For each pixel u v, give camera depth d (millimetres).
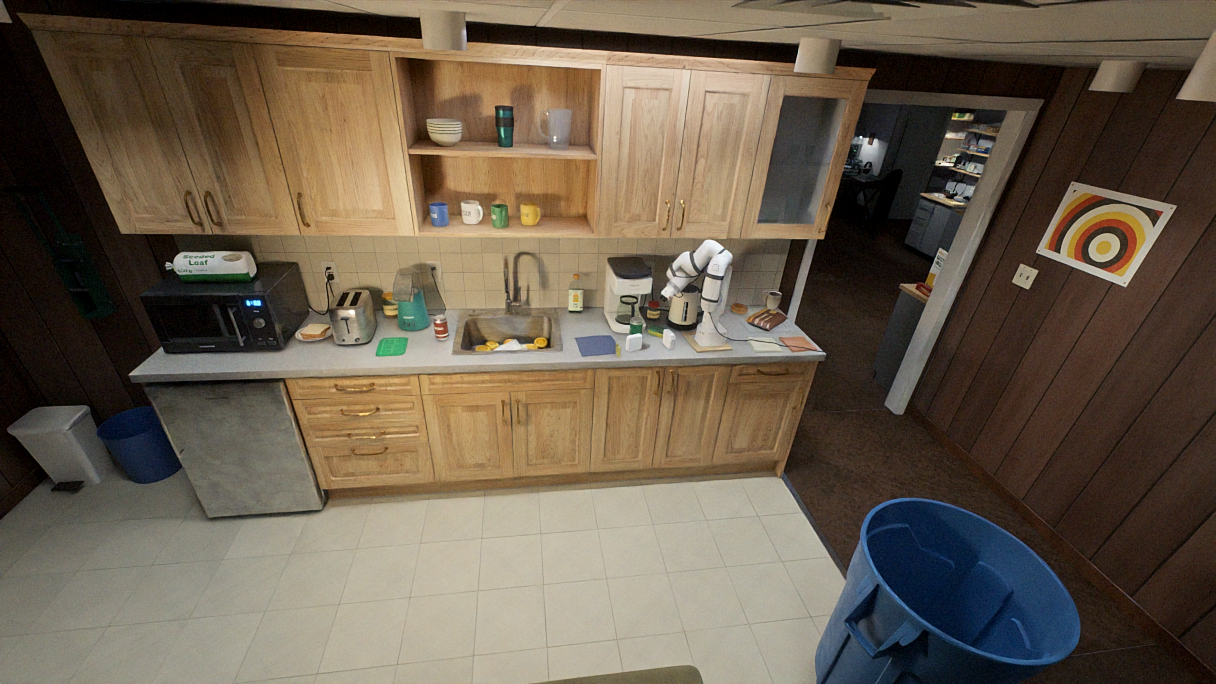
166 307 2190
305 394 2358
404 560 2497
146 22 1771
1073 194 2638
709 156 2316
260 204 2148
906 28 1140
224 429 2346
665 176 2333
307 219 2205
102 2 1984
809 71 1695
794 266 3037
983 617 1916
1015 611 1805
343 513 2725
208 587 2320
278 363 2280
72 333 2624
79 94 1867
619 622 2283
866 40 1638
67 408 2694
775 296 2986
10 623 2134
